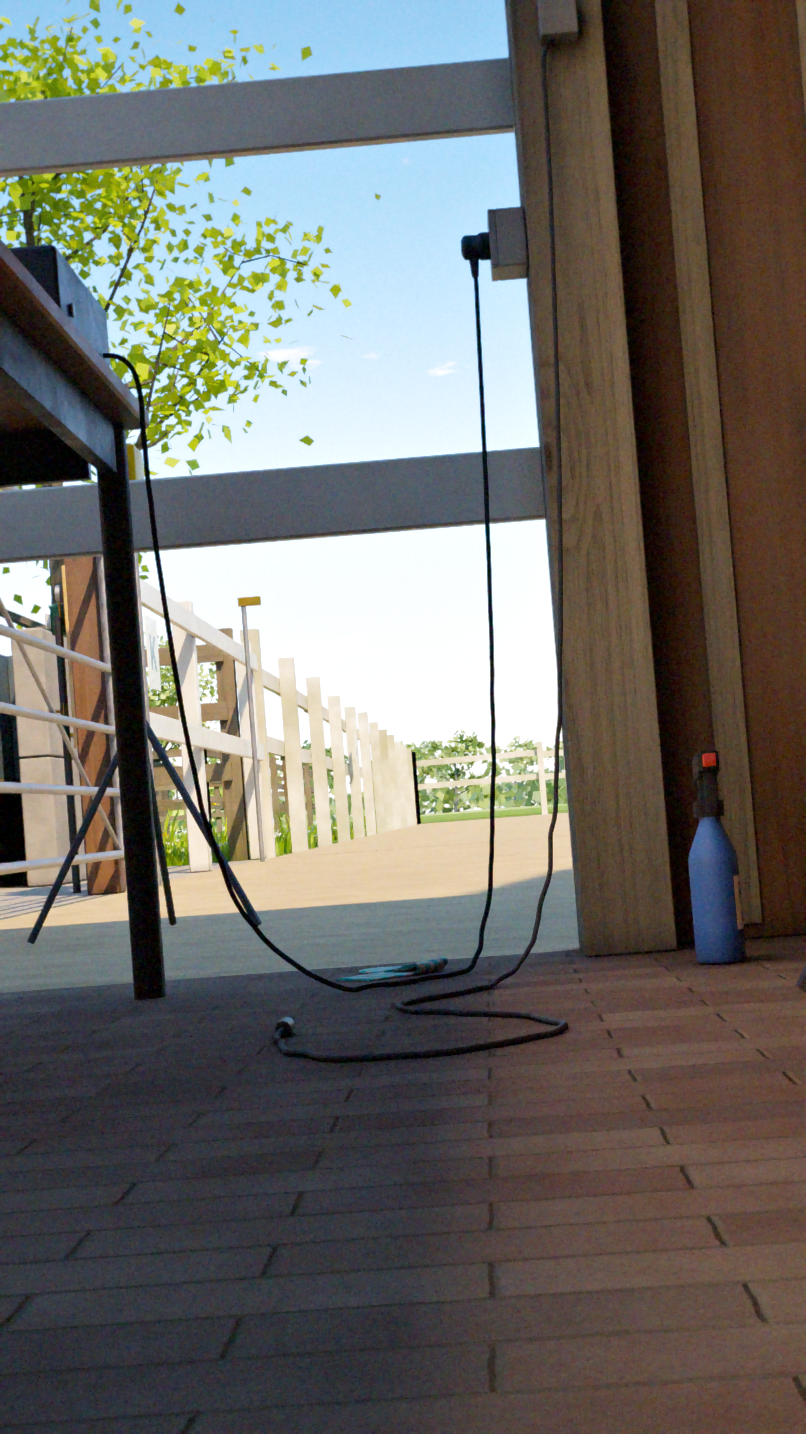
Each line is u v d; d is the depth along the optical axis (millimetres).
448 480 3051
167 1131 1481
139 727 2705
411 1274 961
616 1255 968
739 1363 771
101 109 3091
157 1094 1696
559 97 2863
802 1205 1051
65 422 2377
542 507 3044
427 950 3214
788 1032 1790
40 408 2266
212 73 27017
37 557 3074
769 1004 2032
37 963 3674
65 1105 1671
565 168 2859
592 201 2856
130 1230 1121
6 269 1963
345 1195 1175
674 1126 1330
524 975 2600
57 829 10101
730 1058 1646
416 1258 995
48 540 3072
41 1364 849
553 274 2800
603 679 2832
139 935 2691
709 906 2541
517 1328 847
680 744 2945
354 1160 1293
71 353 2314
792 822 2935
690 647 2949
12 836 11045
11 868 5896
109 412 2650
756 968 2448
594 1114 1406
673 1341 809
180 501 3066
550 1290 909
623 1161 1216
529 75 2865
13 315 2129
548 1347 814
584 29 2865
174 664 2608
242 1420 747
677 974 2447
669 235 2971
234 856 13335
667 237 2971
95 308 2609
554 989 2373
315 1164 1289
